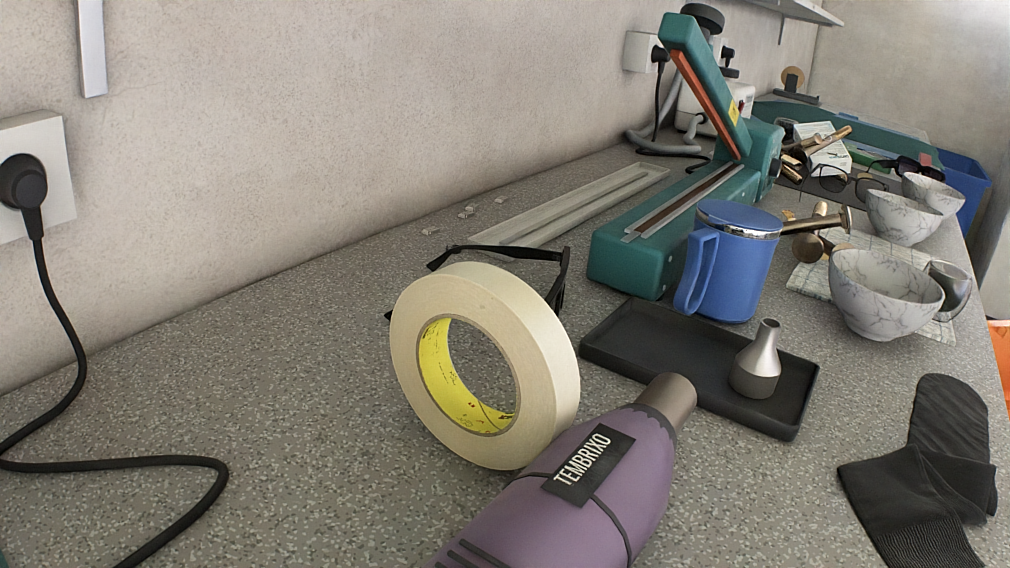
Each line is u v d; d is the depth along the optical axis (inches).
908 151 62.28
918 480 14.61
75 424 14.72
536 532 9.83
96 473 13.28
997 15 104.04
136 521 12.22
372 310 21.91
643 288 23.31
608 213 32.91
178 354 18.38
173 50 17.43
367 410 16.93
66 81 14.73
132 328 19.48
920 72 118.80
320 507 13.56
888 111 126.81
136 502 12.74
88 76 14.91
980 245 112.35
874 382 19.62
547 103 37.94
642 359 20.05
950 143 119.94
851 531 13.44
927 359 21.20
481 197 33.69
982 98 111.87
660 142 49.98
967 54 110.67
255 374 17.90
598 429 12.31
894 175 50.68
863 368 20.44
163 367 17.67
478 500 14.24
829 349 21.55
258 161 21.97
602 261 23.98
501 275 13.58
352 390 17.68
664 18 20.68
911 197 37.95
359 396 17.46
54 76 14.35
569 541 9.84
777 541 13.27
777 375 18.04
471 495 14.37
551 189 35.88
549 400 12.96
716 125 28.91
